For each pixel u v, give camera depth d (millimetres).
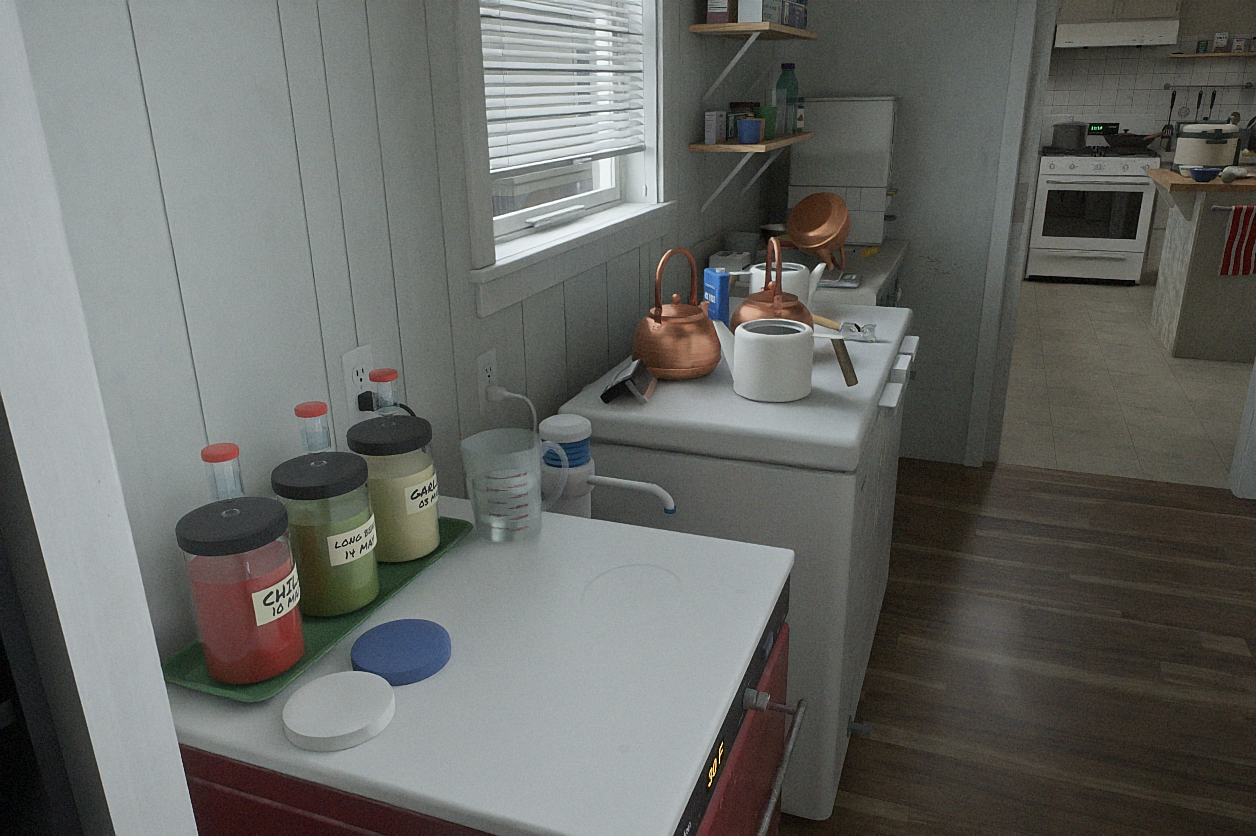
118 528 598
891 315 2410
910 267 3518
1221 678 2354
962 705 2268
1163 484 3478
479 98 1528
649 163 2402
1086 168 6574
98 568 587
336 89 1219
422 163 1419
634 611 1075
